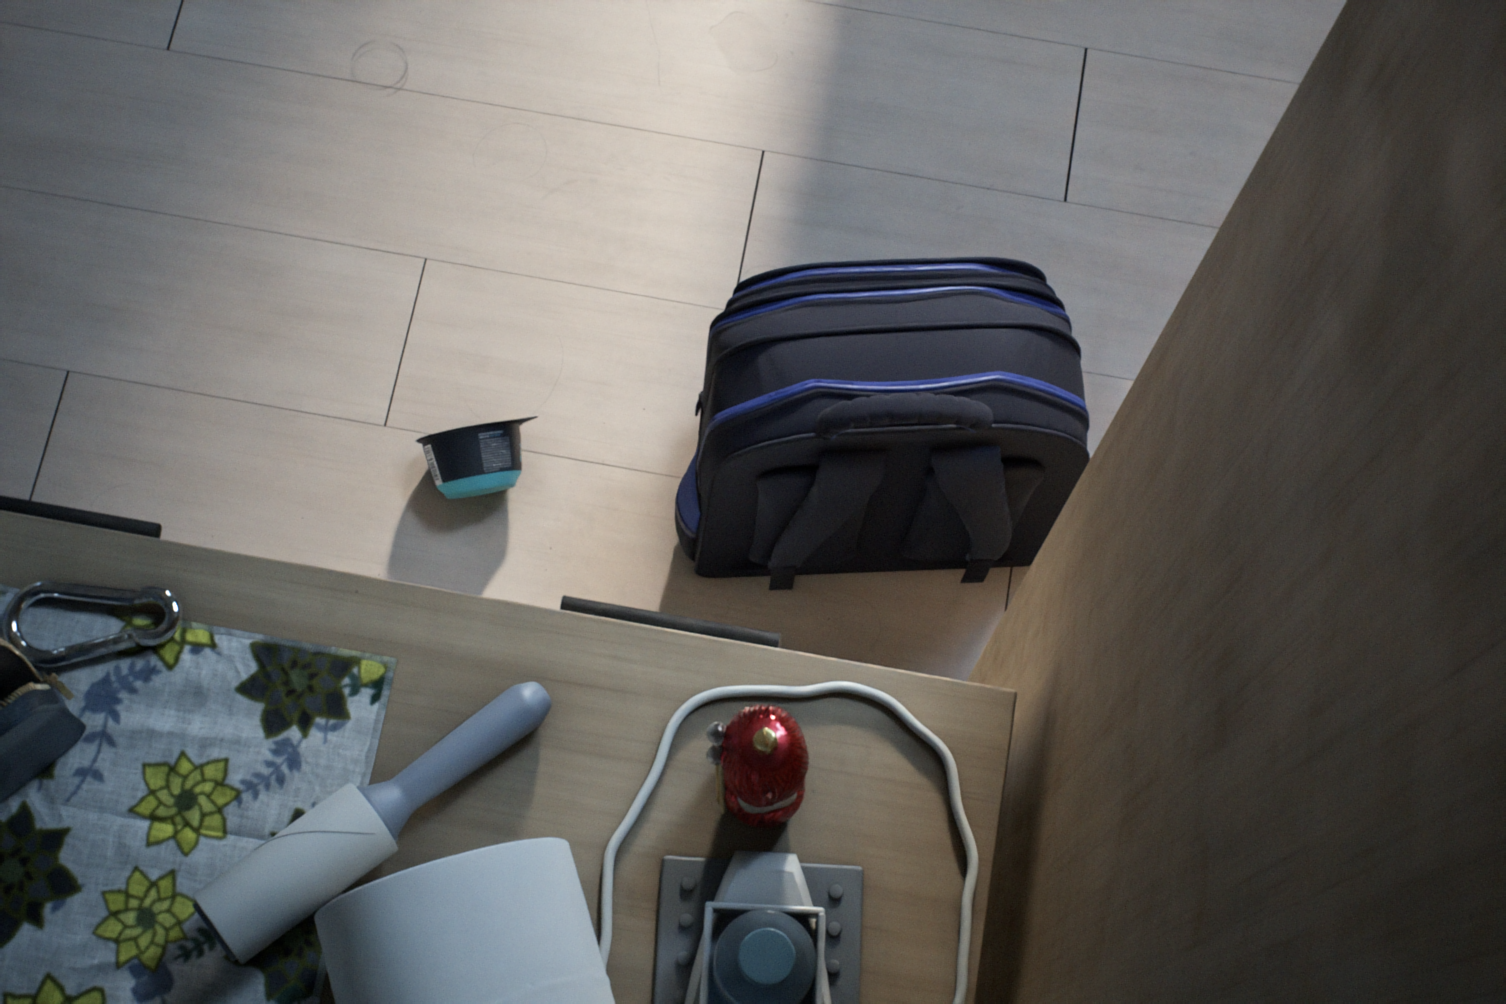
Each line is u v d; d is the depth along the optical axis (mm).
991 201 2220
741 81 2256
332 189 2200
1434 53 626
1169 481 952
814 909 1115
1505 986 440
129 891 1160
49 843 1167
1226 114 2262
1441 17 625
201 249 2174
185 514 2083
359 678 1202
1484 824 469
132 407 2117
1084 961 954
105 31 2251
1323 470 672
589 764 1192
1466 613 507
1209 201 2228
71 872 1162
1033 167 2234
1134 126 2254
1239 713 731
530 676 1207
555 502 2099
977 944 1167
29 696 1027
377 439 2114
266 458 2104
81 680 1197
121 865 1164
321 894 1127
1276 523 725
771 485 1770
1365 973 537
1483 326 533
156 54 2244
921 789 1193
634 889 1170
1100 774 1000
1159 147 2247
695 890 1165
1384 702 562
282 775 1183
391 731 1194
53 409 2113
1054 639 1250
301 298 2160
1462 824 484
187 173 2201
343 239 2183
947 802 1191
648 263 2185
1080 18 2294
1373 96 692
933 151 2236
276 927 1118
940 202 2218
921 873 1178
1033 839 1190
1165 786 839
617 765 1192
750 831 1183
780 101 2250
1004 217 2215
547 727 1198
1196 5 2304
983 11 2293
